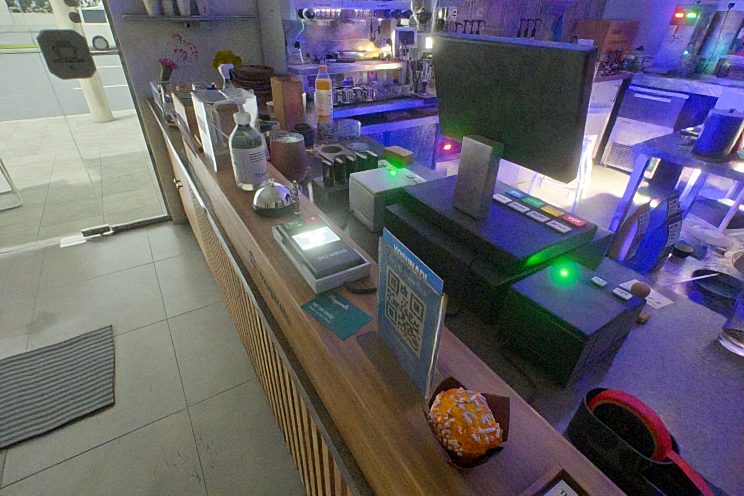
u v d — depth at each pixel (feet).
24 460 4.514
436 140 8.726
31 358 5.754
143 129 8.239
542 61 1.903
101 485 4.294
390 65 8.122
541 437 1.184
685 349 2.254
